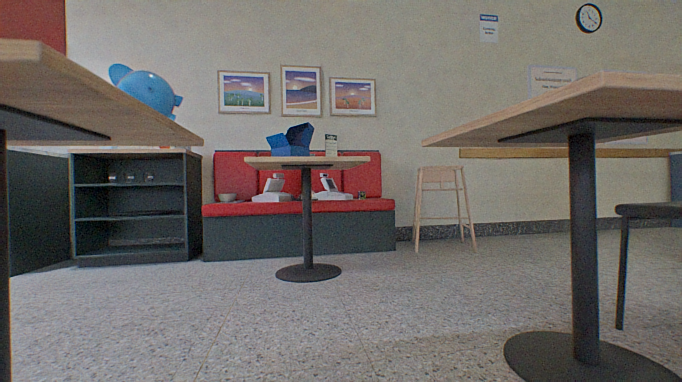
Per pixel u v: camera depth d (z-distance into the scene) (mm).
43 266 2347
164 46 2780
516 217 3402
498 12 3374
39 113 582
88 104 531
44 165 2378
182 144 992
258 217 2473
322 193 2668
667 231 3385
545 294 1524
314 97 2992
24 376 929
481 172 3330
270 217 2490
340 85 3037
